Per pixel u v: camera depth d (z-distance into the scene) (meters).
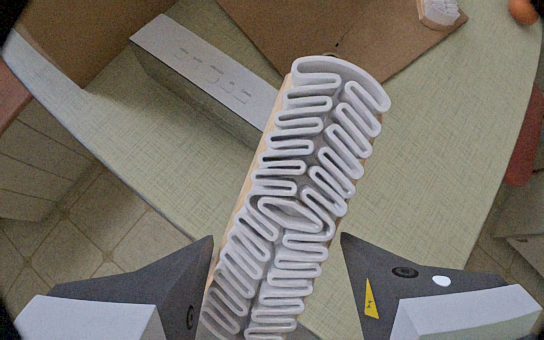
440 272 0.078
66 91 0.249
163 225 0.928
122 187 0.938
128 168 0.241
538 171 0.657
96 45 0.232
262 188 0.108
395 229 0.260
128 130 0.248
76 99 0.248
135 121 0.251
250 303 0.122
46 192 0.802
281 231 0.119
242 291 0.107
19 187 0.681
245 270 0.106
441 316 0.058
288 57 0.283
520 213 0.988
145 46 0.207
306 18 0.299
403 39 0.311
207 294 0.108
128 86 0.258
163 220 0.932
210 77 0.207
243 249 0.107
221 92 0.206
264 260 0.106
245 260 0.110
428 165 0.281
